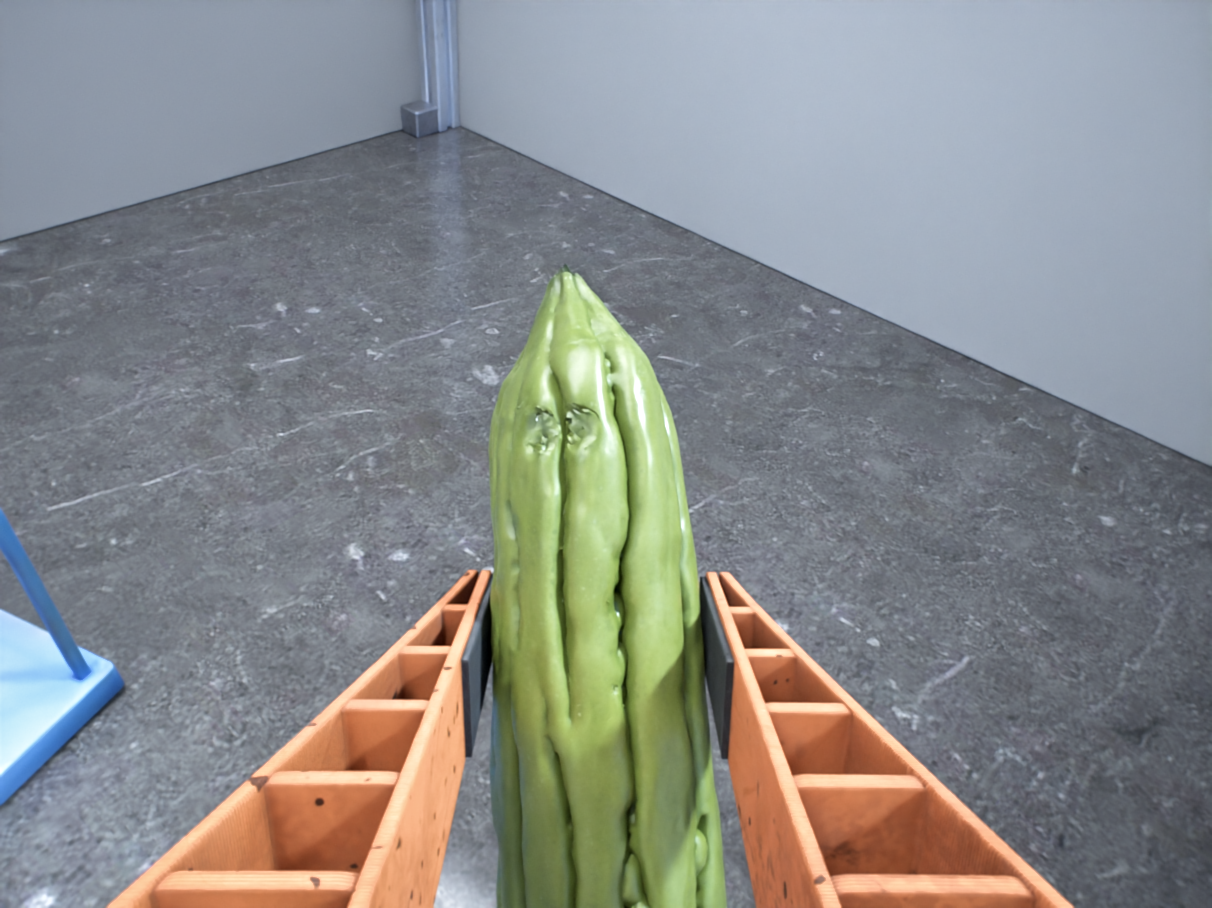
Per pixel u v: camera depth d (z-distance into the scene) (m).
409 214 0.762
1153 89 0.506
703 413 0.580
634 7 0.712
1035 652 0.450
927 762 0.396
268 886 0.070
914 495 0.536
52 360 0.562
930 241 0.639
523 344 0.624
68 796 0.350
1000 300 0.625
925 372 0.642
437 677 0.113
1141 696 0.435
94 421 0.521
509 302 0.666
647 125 0.761
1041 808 0.383
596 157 0.819
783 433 0.571
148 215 0.719
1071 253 0.578
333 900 0.070
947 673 0.435
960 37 0.560
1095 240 0.565
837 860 0.087
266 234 0.712
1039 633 0.460
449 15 0.845
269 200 0.758
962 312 0.649
